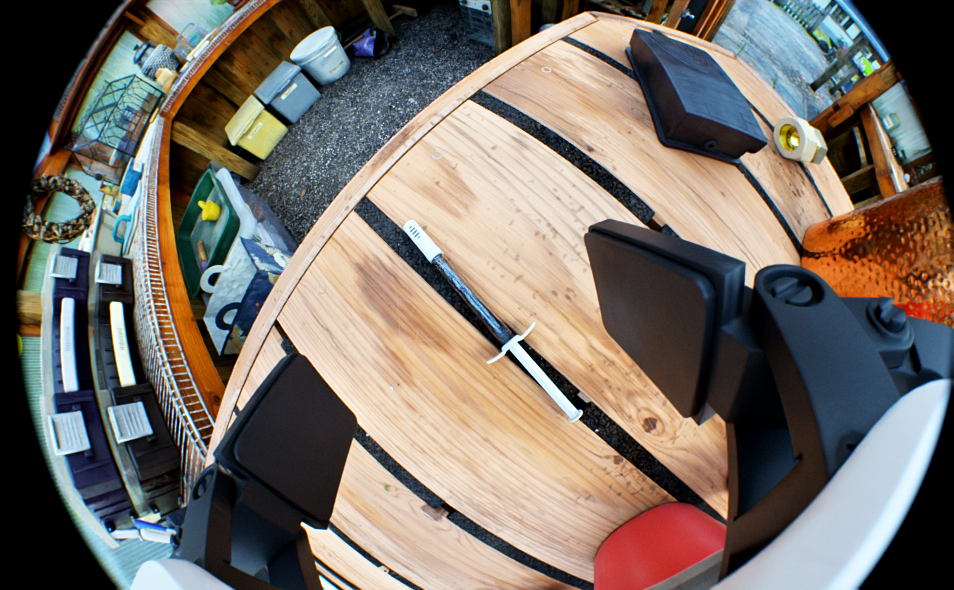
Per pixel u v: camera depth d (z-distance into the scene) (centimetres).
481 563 11.3
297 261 13.5
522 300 12.1
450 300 12.4
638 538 8.6
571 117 12.4
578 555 10.7
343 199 13.4
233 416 13.6
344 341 12.8
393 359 12.5
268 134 100.6
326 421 6.0
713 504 10.0
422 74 104.0
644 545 7.8
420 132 13.2
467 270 12.4
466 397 12.0
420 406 12.2
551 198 12.2
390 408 12.3
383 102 104.8
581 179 12.2
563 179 12.2
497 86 12.9
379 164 13.3
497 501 11.5
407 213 12.9
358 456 12.4
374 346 12.6
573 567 10.6
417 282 12.6
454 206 12.7
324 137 107.0
